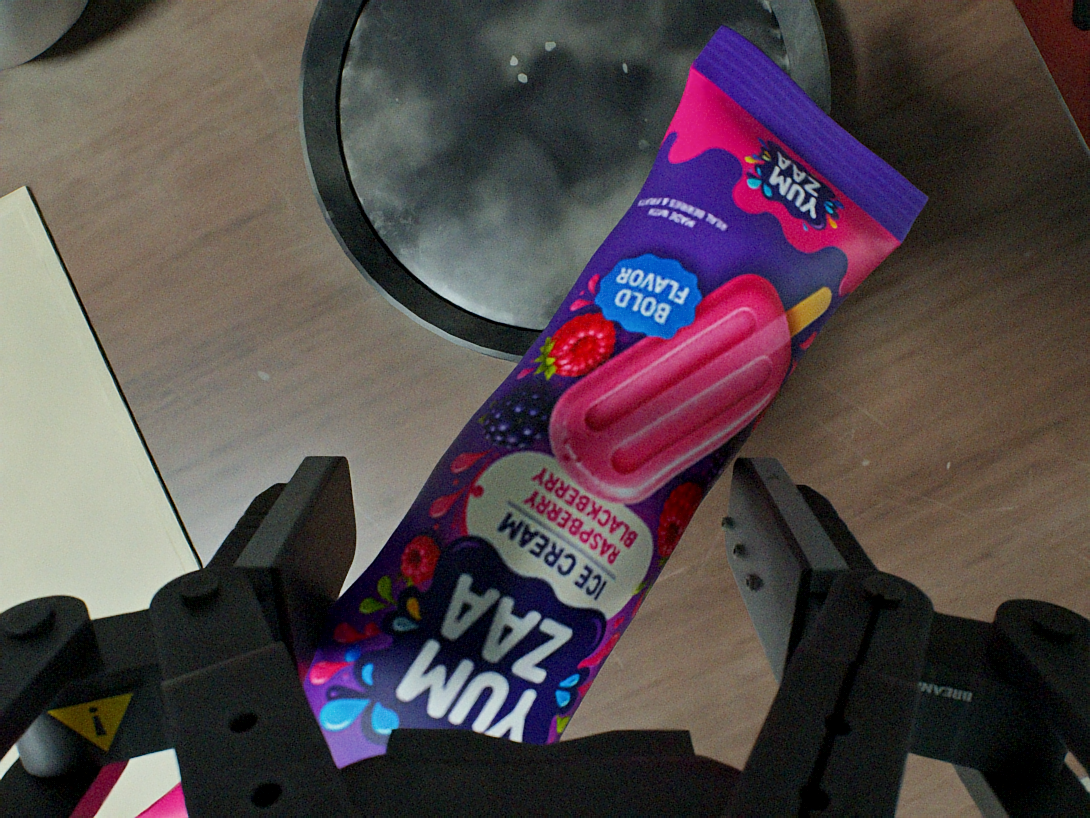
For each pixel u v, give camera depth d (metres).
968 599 0.263
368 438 0.272
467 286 0.254
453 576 0.116
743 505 0.128
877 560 0.265
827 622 0.088
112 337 0.276
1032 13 0.480
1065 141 0.259
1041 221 0.260
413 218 0.254
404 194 0.254
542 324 0.254
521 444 0.121
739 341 0.131
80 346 0.275
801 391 0.265
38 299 0.276
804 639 0.103
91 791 0.089
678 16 0.249
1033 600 0.091
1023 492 0.262
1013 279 0.261
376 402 0.272
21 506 0.277
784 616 0.106
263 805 0.062
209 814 0.058
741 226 0.134
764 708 0.267
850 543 0.112
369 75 0.254
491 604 0.114
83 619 0.088
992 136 0.260
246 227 0.273
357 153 0.255
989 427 0.262
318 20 0.248
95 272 0.276
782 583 0.107
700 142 0.141
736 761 0.268
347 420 0.273
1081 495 0.261
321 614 0.119
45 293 0.276
